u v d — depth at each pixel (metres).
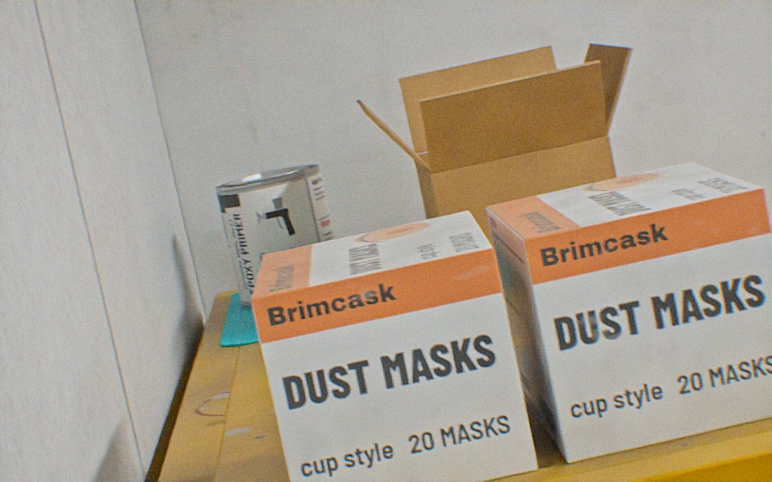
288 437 1.077
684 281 1.074
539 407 1.179
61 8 1.450
